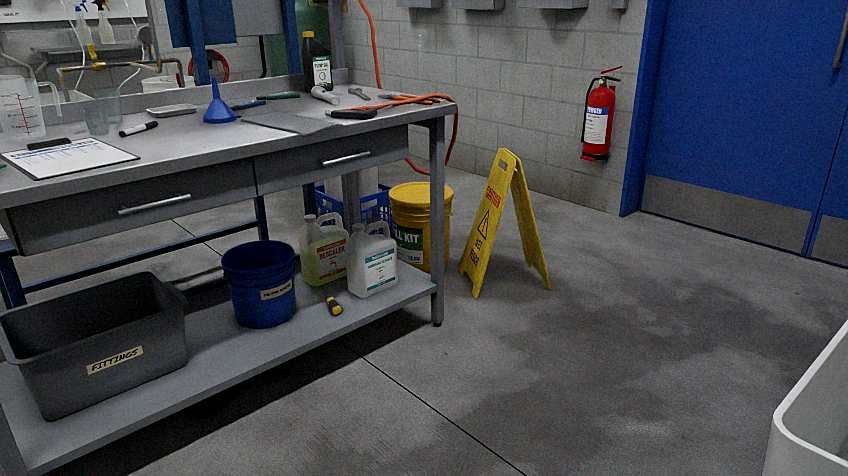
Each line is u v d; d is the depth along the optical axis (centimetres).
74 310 178.9
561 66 340.4
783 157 280.4
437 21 404.3
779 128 278.1
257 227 301.0
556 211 348.8
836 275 269.0
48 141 148.8
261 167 158.6
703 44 292.9
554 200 366.4
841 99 256.6
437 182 207.8
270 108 192.8
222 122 173.0
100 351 158.2
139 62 230.1
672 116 315.2
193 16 199.9
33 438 151.0
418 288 222.1
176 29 201.2
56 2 384.8
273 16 223.3
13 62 381.1
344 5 227.0
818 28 255.5
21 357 171.5
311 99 206.8
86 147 147.3
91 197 132.0
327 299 211.4
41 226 126.9
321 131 164.1
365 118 172.1
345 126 169.1
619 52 311.3
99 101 180.6
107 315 185.7
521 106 370.6
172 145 149.7
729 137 296.3
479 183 399.5
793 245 288.0
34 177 124.9
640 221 332.5
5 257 181.6
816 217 278.1
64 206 128.8
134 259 260.0
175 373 175.5
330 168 174.1
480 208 263.4
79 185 126.5
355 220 257.6
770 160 285.0
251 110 190.2
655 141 326.4
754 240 301.3
